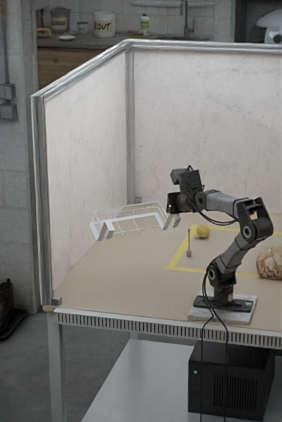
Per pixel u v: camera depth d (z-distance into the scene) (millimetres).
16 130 4695
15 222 4873
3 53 4577
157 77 3861
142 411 3673
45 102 2892
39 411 4110
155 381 3890
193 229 3752
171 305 3091
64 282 3273
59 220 3200
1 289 4943
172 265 3407
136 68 3871
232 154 3888
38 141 2911
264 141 3834
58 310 3069
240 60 3748
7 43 4552
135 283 3260
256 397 3562
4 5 4486
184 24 8121
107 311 3052
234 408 3603
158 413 3658
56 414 3248
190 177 3040
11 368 4472
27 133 4687
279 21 3915
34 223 4884
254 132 3832
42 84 8051
